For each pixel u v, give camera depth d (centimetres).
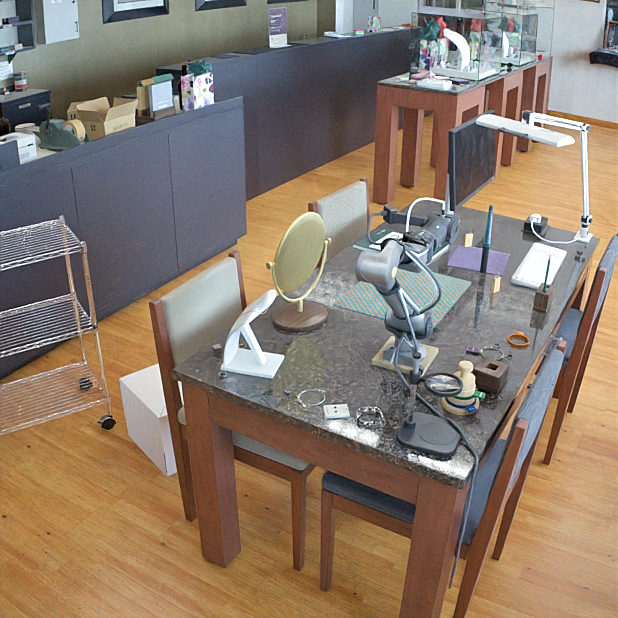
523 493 240.0
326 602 199.0
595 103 766.0
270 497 240.0
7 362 295.2
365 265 143.0
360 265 143.5
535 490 241.1
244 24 689.1
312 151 571.1
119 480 245.7
